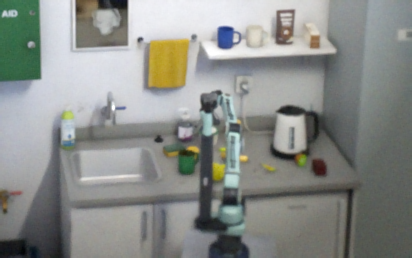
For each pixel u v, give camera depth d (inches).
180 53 199.80
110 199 183.03
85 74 201.31
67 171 192.25
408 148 193.83
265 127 209.01
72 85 201.63
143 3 198.53
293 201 190.20
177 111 206.50
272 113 209.60
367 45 186.17
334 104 203.34
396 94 190.02
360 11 187.21
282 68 206.85
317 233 192.99
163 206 185.98
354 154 193.62
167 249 188.78
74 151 199.85
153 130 205.71
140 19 199.44
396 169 194.85
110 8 197.31
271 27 203.80
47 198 208.31
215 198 186.97
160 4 199.07
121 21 198.43
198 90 205.74
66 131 199.23
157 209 185.99
